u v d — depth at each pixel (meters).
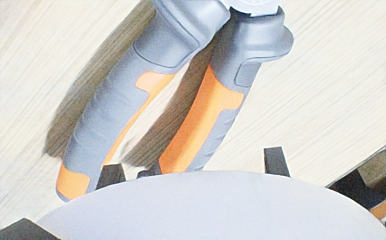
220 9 0.152
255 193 0.062
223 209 0.058
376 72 0.235
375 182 1.632
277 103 0.235
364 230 0.060
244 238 0.053
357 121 0.269
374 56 0.224
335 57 0.217
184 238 0.054
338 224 0.059
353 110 0.258
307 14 0.191
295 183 0.067
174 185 0.065
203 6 0.150
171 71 0.166
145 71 0.164
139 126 0.223
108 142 0.184
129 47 0.169
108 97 0.172
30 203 0.254
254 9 0.161
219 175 0.067
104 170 0.099
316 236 0.055
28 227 0.060
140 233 0.055
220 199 0.060
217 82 0.182
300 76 0.222
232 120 0.200
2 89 0.182
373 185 1.649
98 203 0.065
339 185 2.152
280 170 0.091
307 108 0.245
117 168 0.099
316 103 0.243
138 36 0.179
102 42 0.177
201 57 0.197
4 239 0.059
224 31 0.174
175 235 0.054
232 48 0.170
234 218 0.056
